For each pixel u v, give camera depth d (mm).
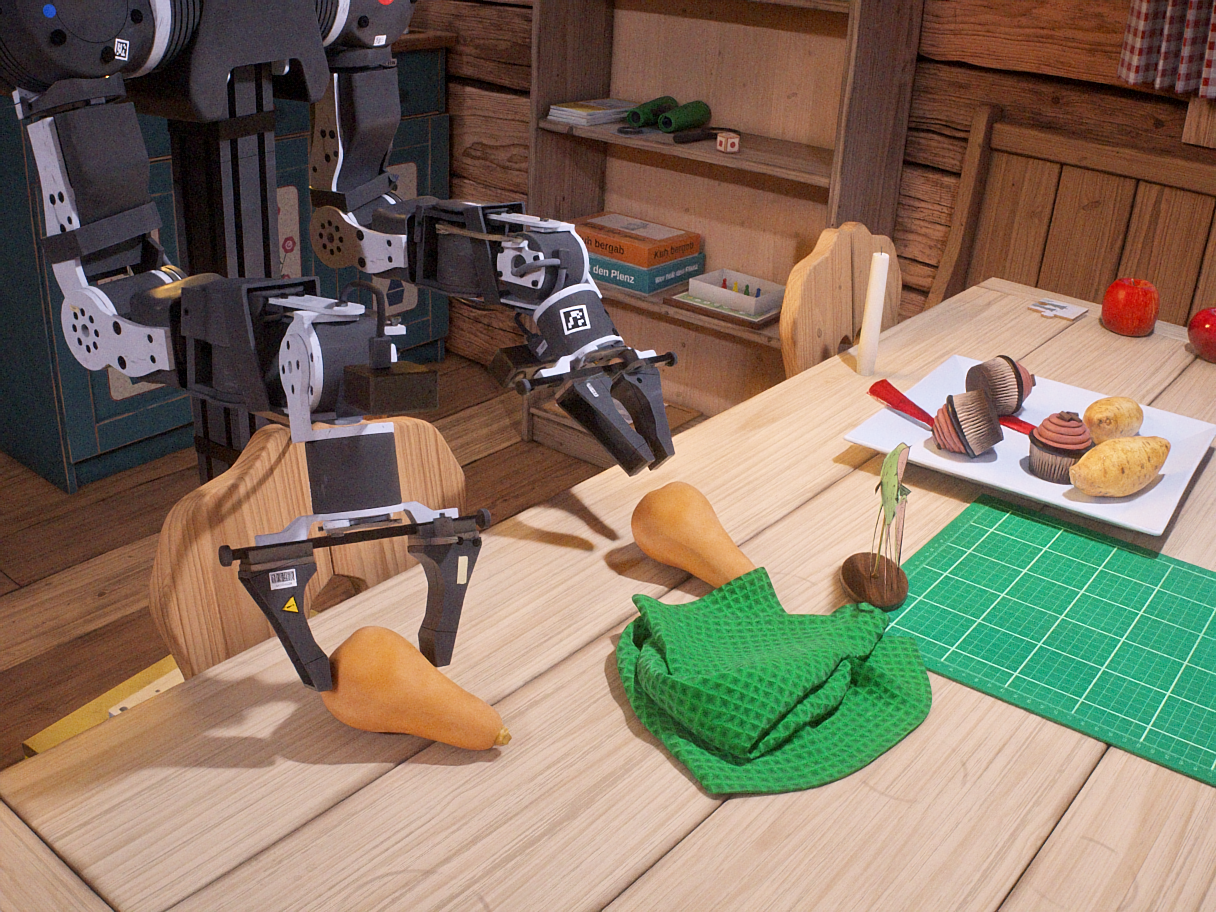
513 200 3156
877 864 691
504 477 2830
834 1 2152
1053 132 2196
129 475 2744
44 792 704
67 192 814
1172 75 2001
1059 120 2226
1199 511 1122
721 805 738
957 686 854
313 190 1112
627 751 775
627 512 1069
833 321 1506
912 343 1507
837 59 2453
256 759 747
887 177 2407
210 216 986
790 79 2535
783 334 1446
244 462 879
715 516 965
